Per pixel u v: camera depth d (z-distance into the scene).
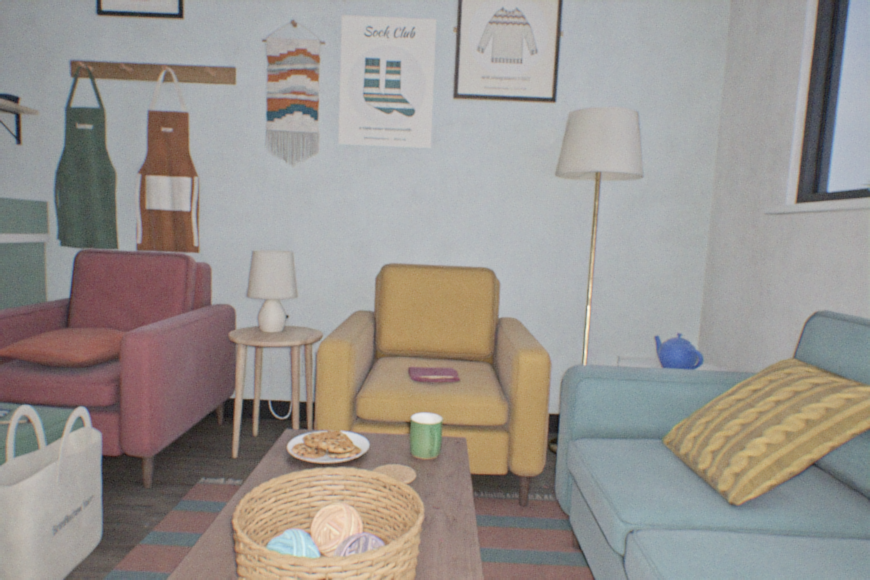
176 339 2.127
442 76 2.706
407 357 2.511
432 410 1.963
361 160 2.753
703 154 2.725
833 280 1.877
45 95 2.743
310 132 2.742
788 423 1.259
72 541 1.562
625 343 2.827
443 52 2.694
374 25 2.684
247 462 2.355
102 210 2.731
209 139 2.753
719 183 2.681
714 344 2.658
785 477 1.211
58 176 2.703
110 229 2.745
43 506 1.430
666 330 2.817
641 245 2.775
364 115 2.728
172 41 2.708
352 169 2.758
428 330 2.498
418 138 2.735
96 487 1.683
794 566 0.979
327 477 1.030
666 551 1.038
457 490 1.226
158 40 2.708
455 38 2.686
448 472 1.316
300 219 2.787
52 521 1.469
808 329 1.562
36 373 2.038
